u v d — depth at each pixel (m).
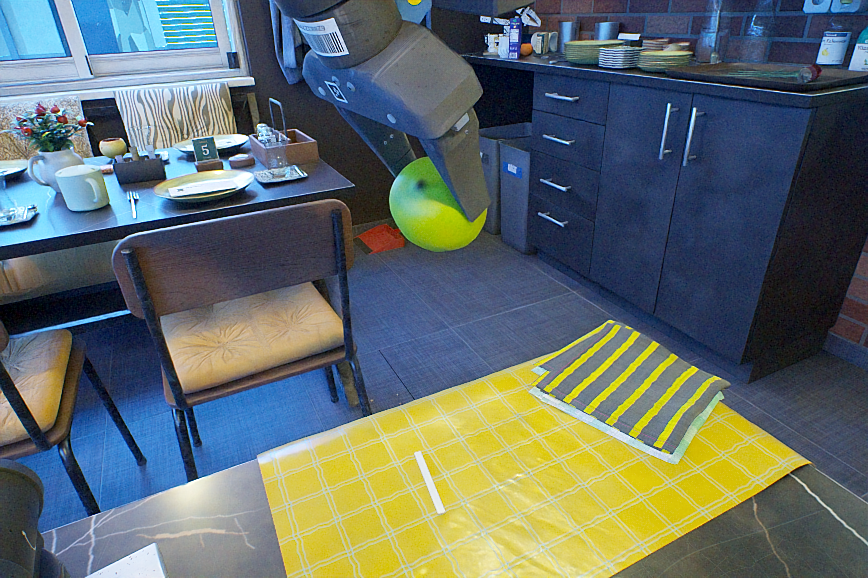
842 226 1.593
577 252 2.248
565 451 0.512
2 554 0.256
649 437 0.513
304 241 0.982
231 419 1.679
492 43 2.647
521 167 2.504
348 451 0.519
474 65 2.767
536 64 2.168
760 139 1.437
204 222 0.885
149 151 1.385
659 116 1.713
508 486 0.478
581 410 0.556
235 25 2.361
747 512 0.446
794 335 1.740
